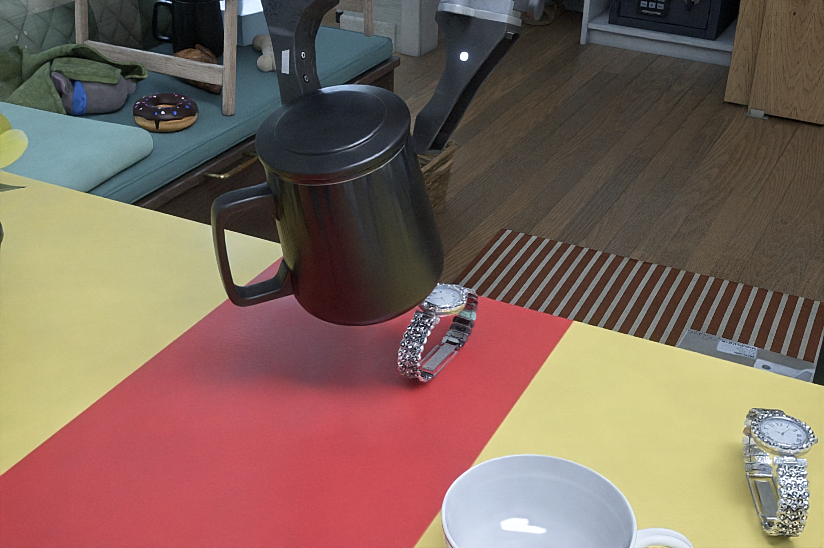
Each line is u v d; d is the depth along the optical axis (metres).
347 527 0.587
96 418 0.665
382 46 2.101
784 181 2.739
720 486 0.624
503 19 0.589
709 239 2.454
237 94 1.835
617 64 3.502
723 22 3.542
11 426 0.656
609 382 0.711
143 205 1.562
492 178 2.713
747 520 0.599
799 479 0.568
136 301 0.785
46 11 1.891
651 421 0.675
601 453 0.647
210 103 1.797
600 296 2.209
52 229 0.879
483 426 0.667
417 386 0.702
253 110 1.783
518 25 0.607
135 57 1.789
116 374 0.706
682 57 3.566
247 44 2.067
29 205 0.915
